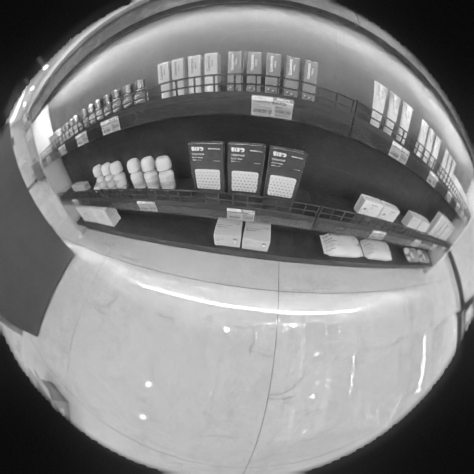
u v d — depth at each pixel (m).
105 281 0.516
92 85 0.189
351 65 0.131
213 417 0.222
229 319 0.466
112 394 0.198
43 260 0.350
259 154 0.324
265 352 0.388
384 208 0.334
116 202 0.431
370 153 0.294
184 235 0.576
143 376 0.295
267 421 0.206
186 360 0.362
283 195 0.393
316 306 0.484
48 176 0.354
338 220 0.358
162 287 0.531
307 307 0.485
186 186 0.443
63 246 0.489
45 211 0.899
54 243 0.427
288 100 0.184
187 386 0.298
